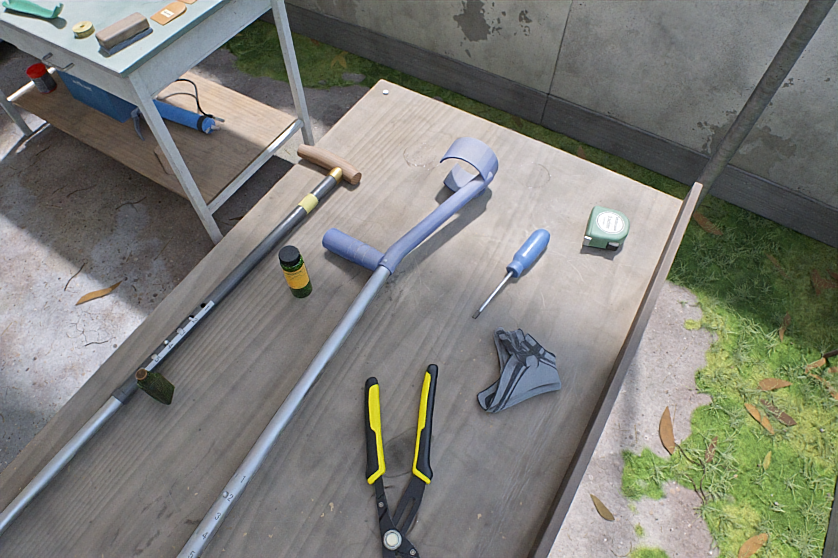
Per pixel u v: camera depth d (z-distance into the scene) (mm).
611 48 1751
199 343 771
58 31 1275
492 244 863
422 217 893
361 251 801
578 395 726
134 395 728
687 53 1624
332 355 720
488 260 846
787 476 1420
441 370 747
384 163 960
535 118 2143
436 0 1972
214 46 1453
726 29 1507
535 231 845
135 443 692
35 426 1506
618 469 1439
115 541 627
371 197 917
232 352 763
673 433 1484
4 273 1795
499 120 2185
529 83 2035
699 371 1590
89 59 1210
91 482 665
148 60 1230
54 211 1944
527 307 800
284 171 2038
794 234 1868
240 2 1459
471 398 725
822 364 1591
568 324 784
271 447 659
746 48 1515
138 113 1923
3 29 1441
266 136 1890
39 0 1358
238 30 1501
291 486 664
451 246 861
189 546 593
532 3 1777
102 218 1923
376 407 701
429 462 669
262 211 902
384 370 747
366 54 2379
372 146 984
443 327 783
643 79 1772
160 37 1248
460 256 850
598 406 688
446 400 724
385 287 820
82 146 2128
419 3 2023
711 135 1787
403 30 2167
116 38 1202
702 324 1663
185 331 754
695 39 1578
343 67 2378
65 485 662
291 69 1747
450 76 2216
